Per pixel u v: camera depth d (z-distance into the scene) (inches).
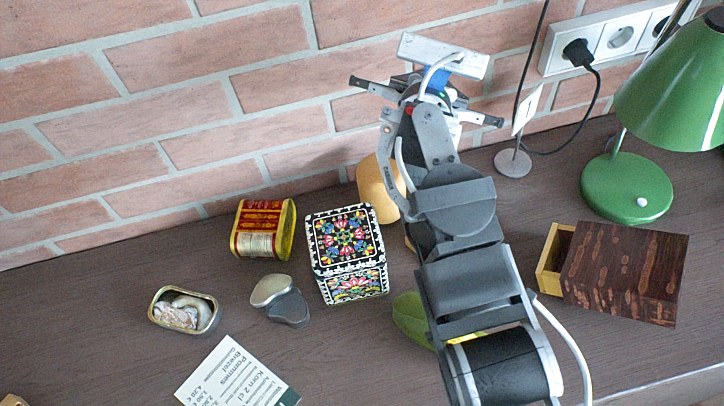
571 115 35.19
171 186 30.79
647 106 24.44
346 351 28.11
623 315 26.36
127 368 28.71
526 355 14.63
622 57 31.59
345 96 28.35
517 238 31.06
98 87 23.84
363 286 28.31
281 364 28.03
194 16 22.24
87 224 31.65
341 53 25.78
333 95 28.11
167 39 22.75
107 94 24.28
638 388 25.77
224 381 27.73
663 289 24.05
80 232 32.27
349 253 26.64
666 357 26.45
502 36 27.54
